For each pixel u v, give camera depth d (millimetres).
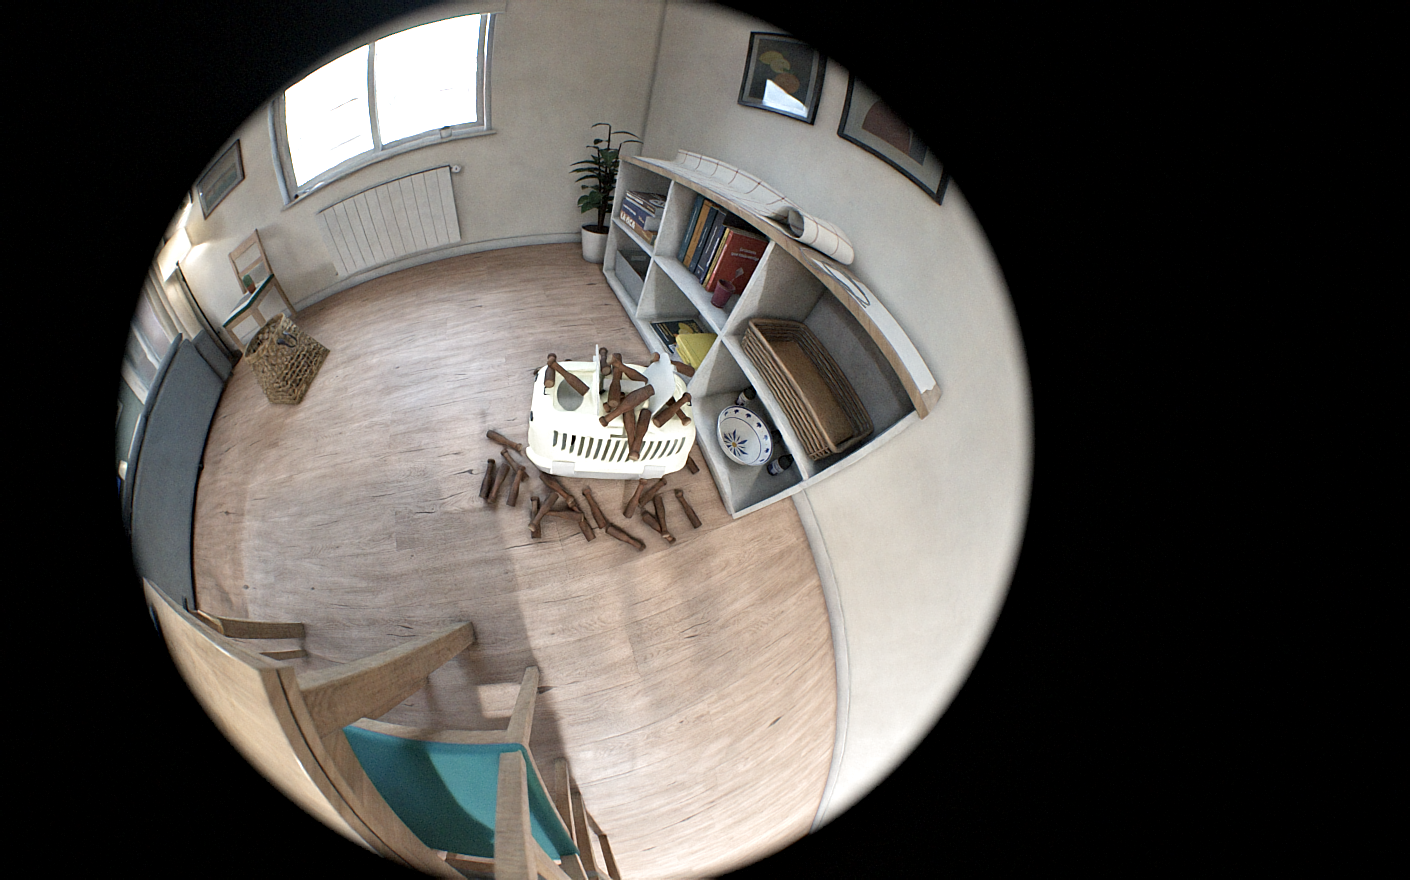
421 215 1213
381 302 1370
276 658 335
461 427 997
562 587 768
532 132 990
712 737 505
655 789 394
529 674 577
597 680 633
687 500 924
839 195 360
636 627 718
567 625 713
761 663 638
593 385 758
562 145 1112
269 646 436
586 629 711
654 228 960
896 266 302
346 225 1019
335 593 651
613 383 676
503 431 1002
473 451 955
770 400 623
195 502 564
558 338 1253
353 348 1174
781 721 490
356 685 180
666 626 721
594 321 1333
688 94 571
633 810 332
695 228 791
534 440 745
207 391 732
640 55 450
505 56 412
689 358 970
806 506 872
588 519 874
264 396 994
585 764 471
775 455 950
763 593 767
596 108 879
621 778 435
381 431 961
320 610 605
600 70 595
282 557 654
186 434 504
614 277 1433
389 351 1167
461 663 623
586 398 750
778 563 819
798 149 372
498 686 601
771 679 600
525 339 1236
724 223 663
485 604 722
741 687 600
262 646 416
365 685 195
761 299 608
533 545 822
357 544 750
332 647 549
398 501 842
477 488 893
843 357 609
